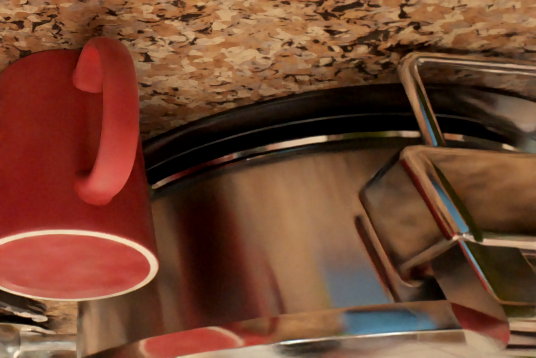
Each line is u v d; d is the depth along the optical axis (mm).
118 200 195
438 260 179
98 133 214
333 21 231
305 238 233
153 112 285
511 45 238
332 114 275
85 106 223
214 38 241
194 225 269
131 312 273
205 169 300
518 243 171
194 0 225
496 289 159
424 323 172
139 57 253
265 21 232
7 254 203
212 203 270
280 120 280
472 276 166
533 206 181
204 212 269
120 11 231
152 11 230
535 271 178
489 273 163
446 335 168
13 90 241
